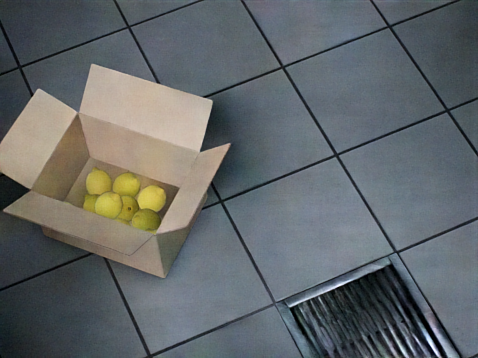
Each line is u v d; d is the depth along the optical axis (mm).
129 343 2718
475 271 2768
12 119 3080
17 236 2889
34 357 2712
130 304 2772
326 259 2807
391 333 2700
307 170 2945
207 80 3113
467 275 2764
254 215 2884
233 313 2745
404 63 3107
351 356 2677
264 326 2722
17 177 2731
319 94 3068
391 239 2827
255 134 3012
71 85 3130
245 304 2756
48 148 2783
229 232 2862
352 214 2870
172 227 2610
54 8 3278
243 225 2870
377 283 2766
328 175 2934
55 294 2797
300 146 2985
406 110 3026
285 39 3172
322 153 2970
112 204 2781
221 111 3057
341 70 3106
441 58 3110
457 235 2823
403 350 2672
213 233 2863
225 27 3207
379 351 2688
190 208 2608
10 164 2736
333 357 2672
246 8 3241
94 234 2604
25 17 3267
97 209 2793
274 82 3098
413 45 3139
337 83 3084
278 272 2796
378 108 3034
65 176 2891
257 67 3127
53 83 3137
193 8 3249
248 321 2732
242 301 2760
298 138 2998
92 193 2885
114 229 2639
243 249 2834
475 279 2757
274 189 2921
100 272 2822
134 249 2576
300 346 2691
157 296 2780
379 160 2949
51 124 2807
